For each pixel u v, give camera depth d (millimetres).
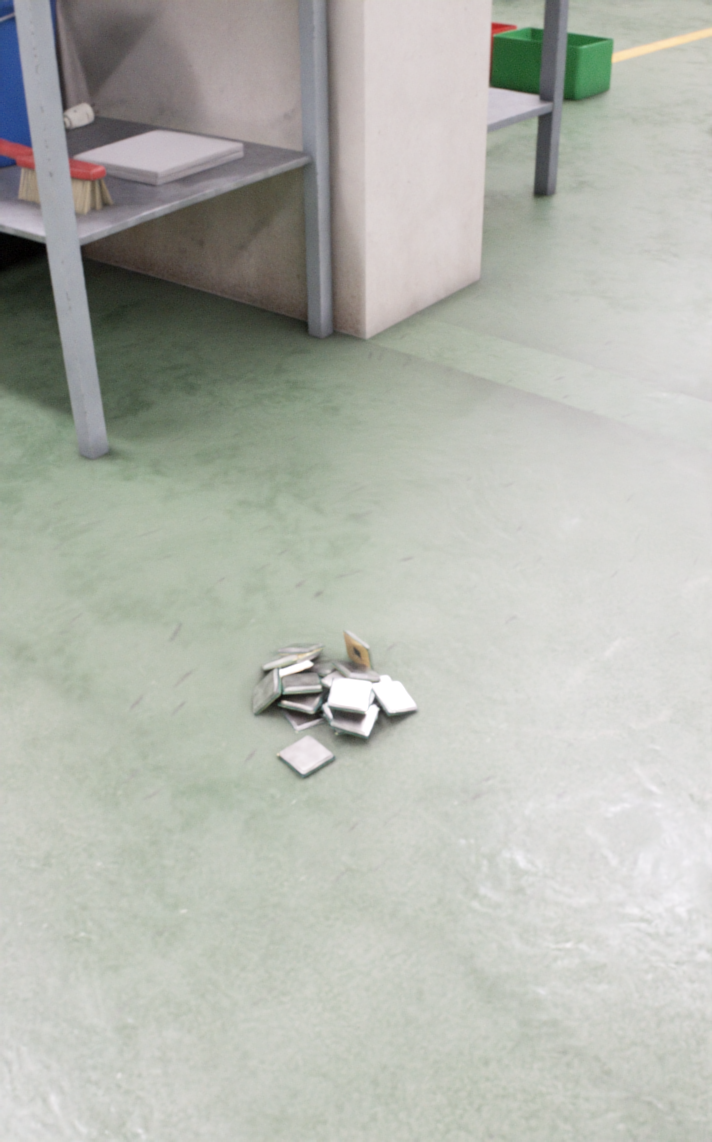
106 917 917
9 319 1945
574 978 865
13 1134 754
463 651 1197
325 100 1630
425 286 1931
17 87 1595
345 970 875
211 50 1737
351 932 906
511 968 875
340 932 906
